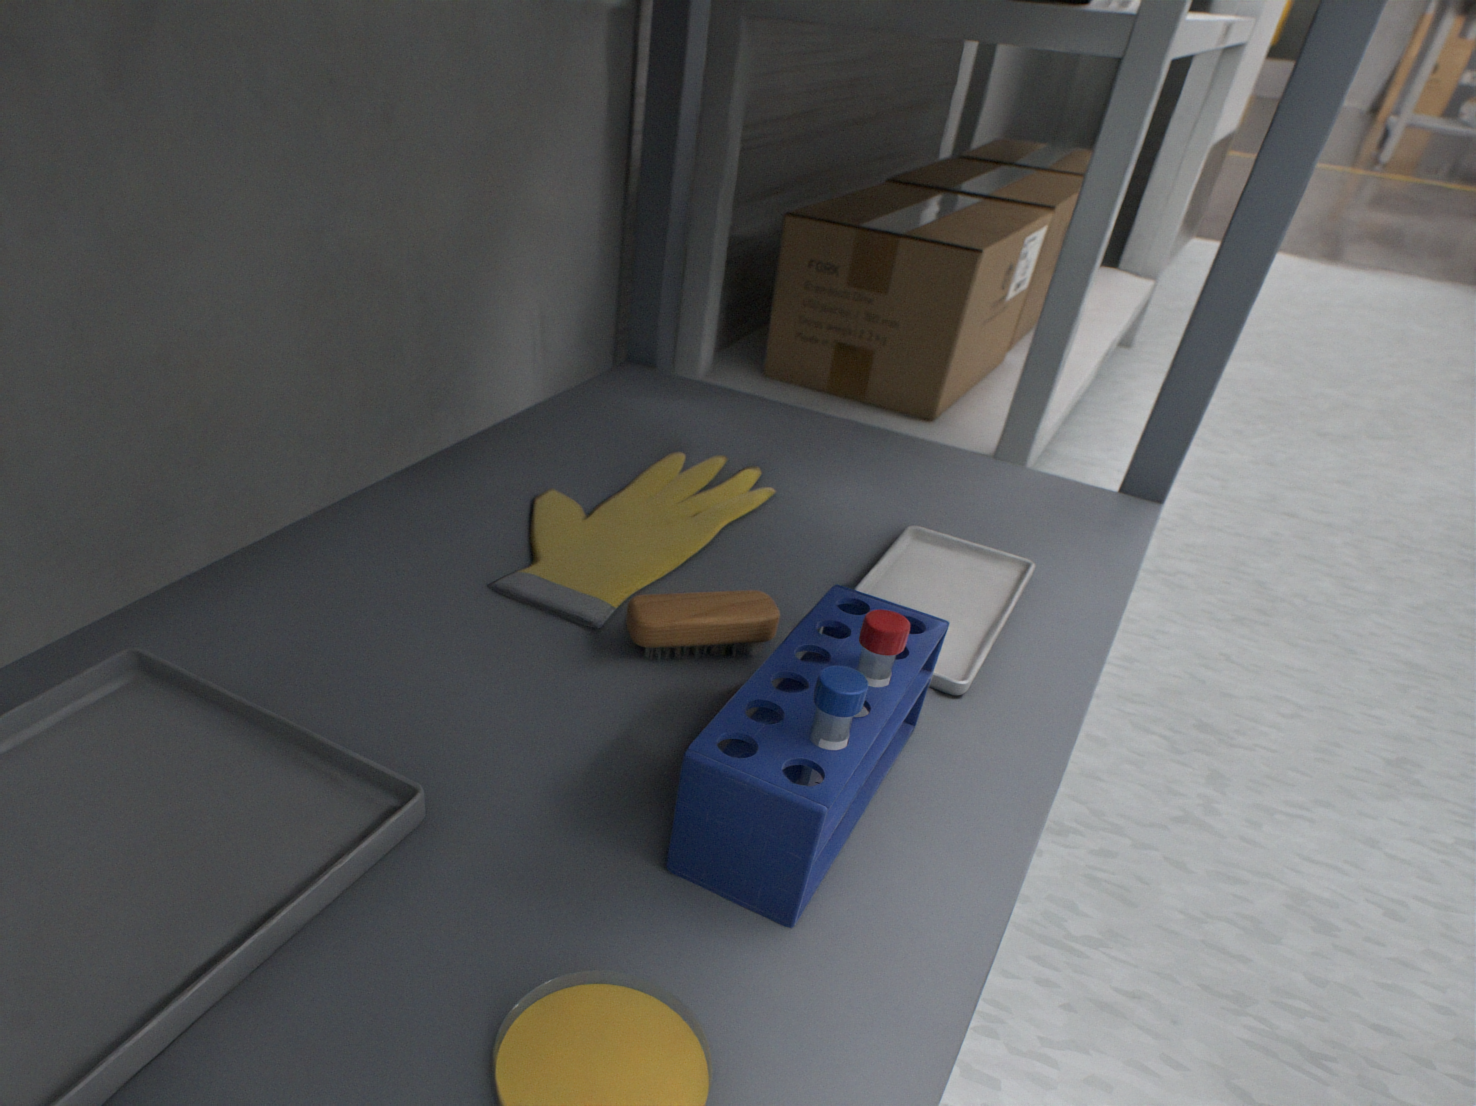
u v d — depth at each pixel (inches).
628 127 37.72
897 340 42.44
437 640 24.74
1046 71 91.48
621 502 31.04
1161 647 39.02
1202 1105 23.01
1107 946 26.66
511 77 31.22
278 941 16.84
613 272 40.73
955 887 19.22
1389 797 32.51
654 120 36.47
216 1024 15.81
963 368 44.14
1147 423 33.34
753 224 50.31
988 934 18.33
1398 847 30.58
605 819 20.09
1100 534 32.03
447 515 30.06
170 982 16.23
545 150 34.03
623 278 41.57
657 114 36.31
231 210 24.51
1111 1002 25.20
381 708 22.46
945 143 73.02
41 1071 14.84
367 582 26.71
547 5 31.36
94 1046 15.22
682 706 23.24
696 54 35.29
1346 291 91.68
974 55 71.07
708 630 23.89
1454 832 31.32
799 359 45.32
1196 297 85.52
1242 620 41.17
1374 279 96.87
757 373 47.04
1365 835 30.93
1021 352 52.70
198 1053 15.38
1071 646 26.48
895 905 18.75
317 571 27.01
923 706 23.86
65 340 22.16
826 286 42.89
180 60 21.96
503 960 17.18
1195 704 36.04
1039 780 21.95
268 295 26.46
